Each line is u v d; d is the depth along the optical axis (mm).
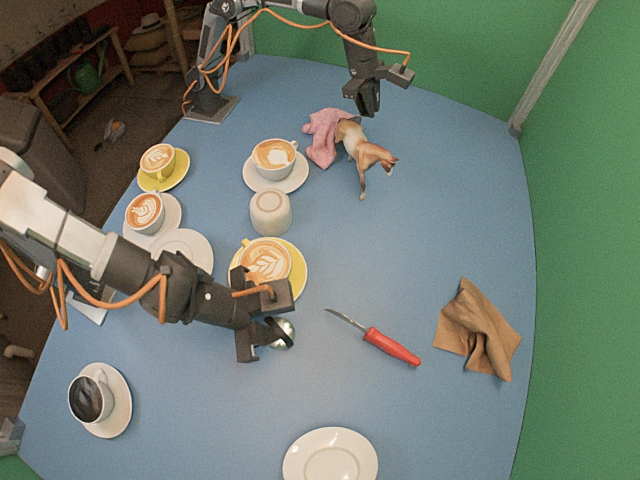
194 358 499
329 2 380
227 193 668
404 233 630
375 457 379
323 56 926
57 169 1219
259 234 621
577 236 454
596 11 381
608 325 311
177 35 1565
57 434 387
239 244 609
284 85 872
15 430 353
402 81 446
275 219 568
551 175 593
